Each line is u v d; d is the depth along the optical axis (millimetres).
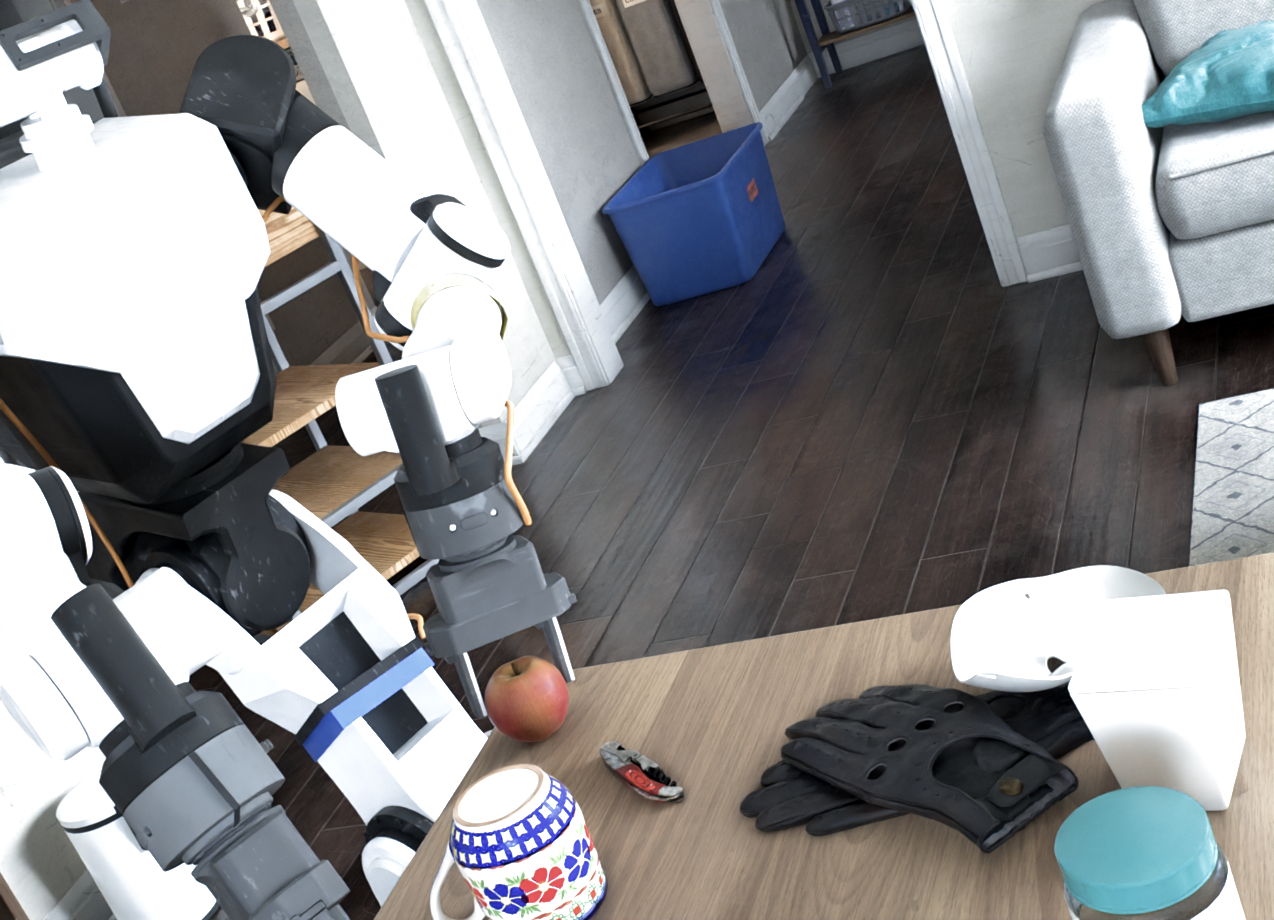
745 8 6752
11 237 1396
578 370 4689
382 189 1587
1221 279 3168
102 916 2997
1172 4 3461
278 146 1605
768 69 6856
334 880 983
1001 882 1021
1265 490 2835
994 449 3387
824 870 1097
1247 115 3210
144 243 1460
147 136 1498
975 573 2969
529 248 4560
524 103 4855
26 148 1466
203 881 1015
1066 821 863
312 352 5773
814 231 5271
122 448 1508
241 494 1611
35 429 1546
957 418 3590
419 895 1255
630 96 7295
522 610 1363
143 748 982
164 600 1033
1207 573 1238
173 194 1478
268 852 985
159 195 1467
